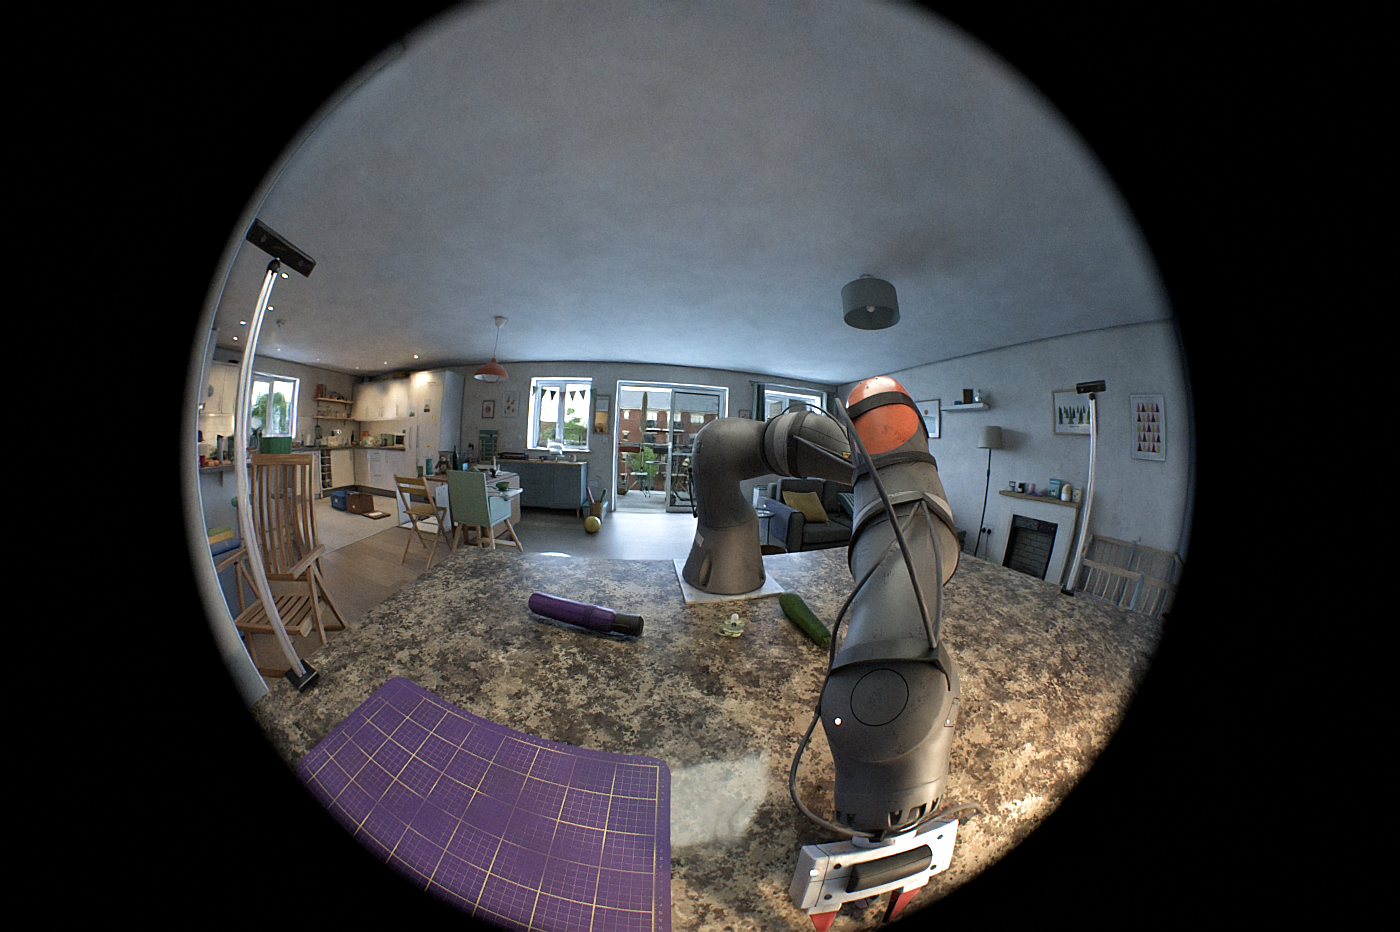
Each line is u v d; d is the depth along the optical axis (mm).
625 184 959
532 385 4194
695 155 783
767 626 542
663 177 924
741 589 675
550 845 71
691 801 161
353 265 775
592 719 277
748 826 121
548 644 427
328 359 2012
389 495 3358
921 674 115
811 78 305
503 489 2001
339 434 2766
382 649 235
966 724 155
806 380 4863
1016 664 199
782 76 328
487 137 474
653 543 3232
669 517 4439
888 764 91
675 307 2432
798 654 439
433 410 3421
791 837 97
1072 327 716
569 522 3747
